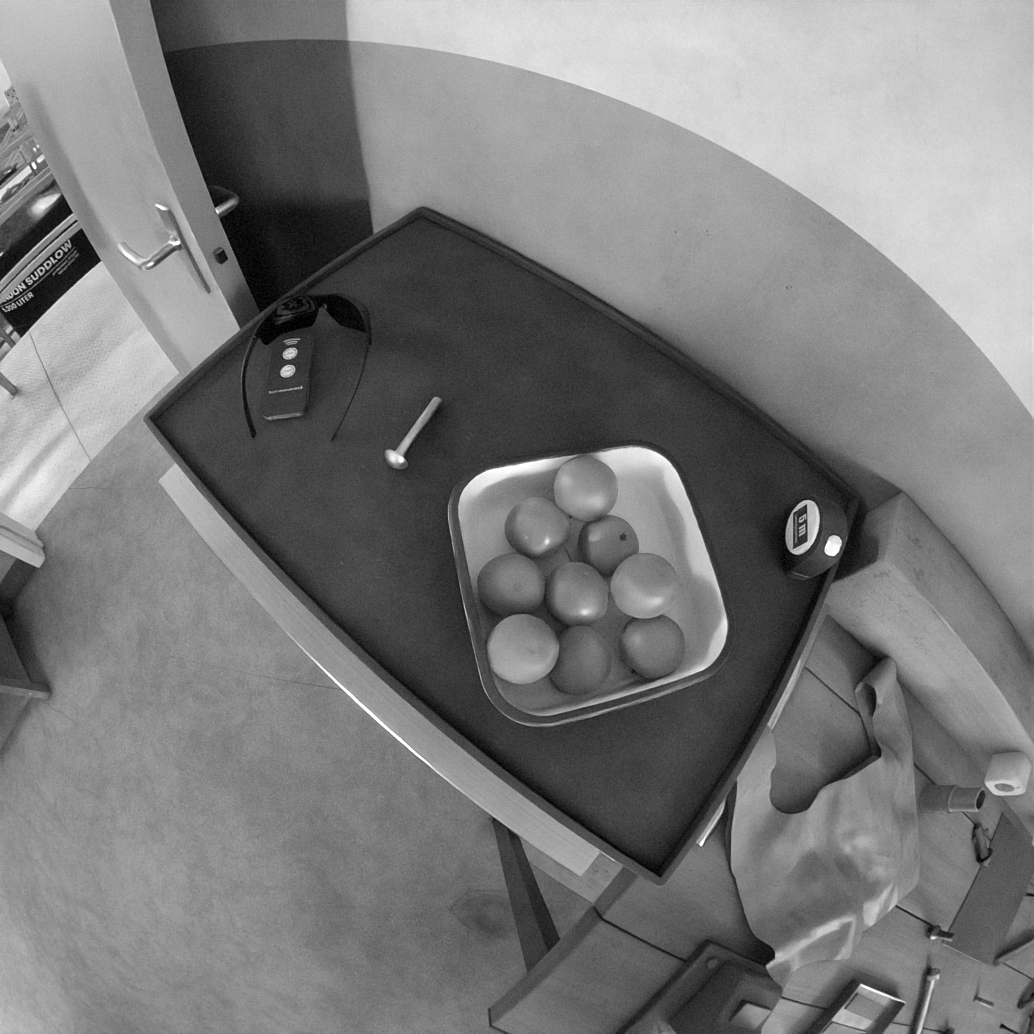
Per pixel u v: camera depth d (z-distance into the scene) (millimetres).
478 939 976
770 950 322
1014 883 281
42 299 3233
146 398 1533
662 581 311
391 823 1094
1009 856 311
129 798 1016
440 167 487
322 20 351
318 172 626
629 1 211
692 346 471
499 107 372
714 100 251
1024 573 294
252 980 835
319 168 616
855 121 188
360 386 451
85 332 1664
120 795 1013
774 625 386
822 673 448
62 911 762
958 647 332
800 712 431
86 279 1817
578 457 358
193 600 1274
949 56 87
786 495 438
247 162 713
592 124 336
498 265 531
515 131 388
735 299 390
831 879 336
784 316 365
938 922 293
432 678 355
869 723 425
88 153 395
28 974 532
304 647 386
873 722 424
